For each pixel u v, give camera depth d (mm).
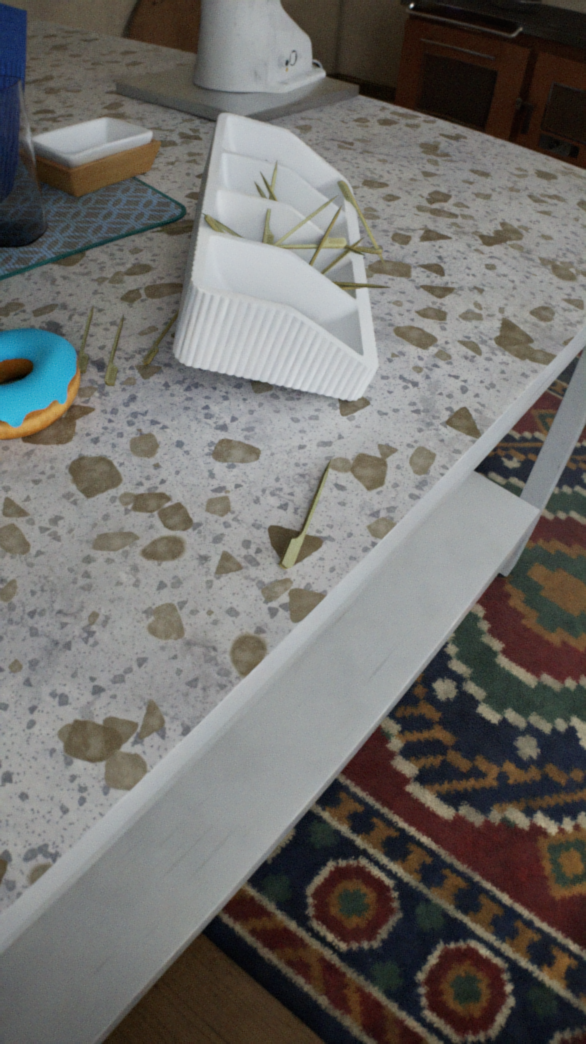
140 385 447
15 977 651
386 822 1015
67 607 330
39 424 399
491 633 1260
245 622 332
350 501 389
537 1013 833
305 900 929
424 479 404
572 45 1798
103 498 379
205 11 819
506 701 1166
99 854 314
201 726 300
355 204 534
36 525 363
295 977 856
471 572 1067
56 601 332
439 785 1059
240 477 396
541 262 612
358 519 380
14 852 250
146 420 424
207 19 824
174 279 542
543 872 967
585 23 1937
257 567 354
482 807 1036
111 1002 644
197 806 800
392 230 629
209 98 850
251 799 811
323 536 371
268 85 876
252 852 767
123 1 2057
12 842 253
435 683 1184
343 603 418
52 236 583
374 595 1027
